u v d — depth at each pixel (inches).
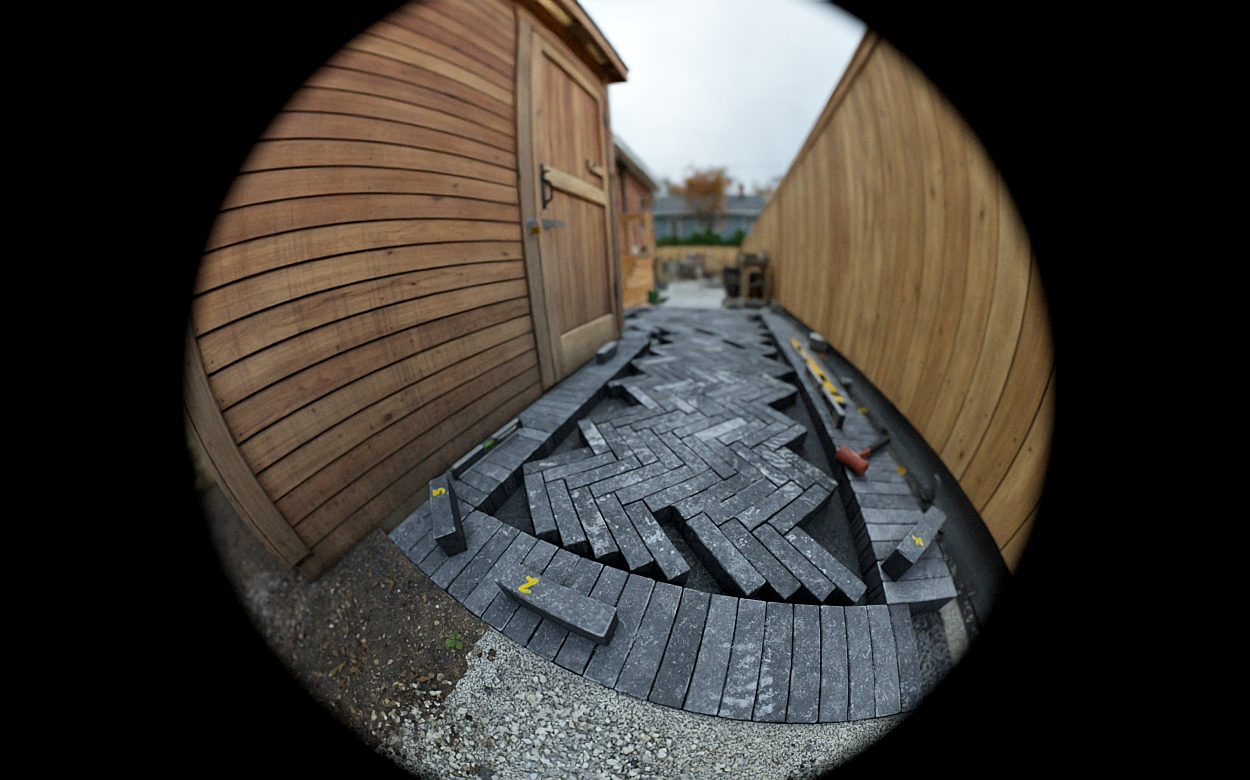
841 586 14.65
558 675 12.17
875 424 38.01
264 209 7.80
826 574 16.13
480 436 38.40
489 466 33.29
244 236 6.92
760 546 20.44
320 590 12.82
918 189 20.96
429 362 29.15
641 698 10.53
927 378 25.86
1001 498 9.26
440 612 15.28
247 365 9.60
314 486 15.70
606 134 59.01
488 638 14.17
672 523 27.69
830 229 63.11
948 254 18.50
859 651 9.34
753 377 54.79
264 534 9.39
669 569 19.80
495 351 39.81
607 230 68.25
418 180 21.75
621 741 7.86
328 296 16.33
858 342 51.06
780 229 136.23
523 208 38.60
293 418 14.11
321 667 6.59
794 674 9.85
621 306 83.83
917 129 15.13
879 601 12.65
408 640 12.19
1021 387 8.57
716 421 40.53
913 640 7.69
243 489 8.36
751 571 18.37
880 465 25.89
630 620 15.92
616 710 9.98
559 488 29.63
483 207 32.04
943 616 8.68
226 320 7.19
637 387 54.34
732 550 20.64
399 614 13.98
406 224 22.36
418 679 9.53
